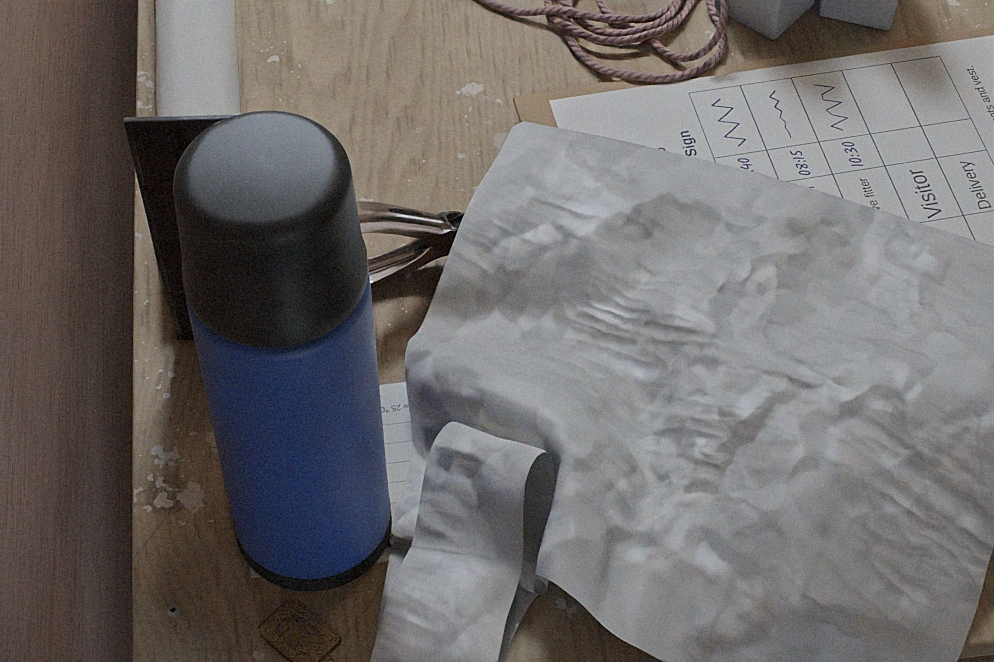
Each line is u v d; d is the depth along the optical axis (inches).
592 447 36.28
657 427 37.97
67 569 38.49
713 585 35.24
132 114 56.82
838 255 40.81
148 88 44.39
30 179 38.16
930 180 42.41
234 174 28.80
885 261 40.73
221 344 30.44
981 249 41.05
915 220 41.70
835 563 35.47
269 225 28.24
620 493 36.13
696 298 39.28
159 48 43.25
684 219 41.29
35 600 34.69
